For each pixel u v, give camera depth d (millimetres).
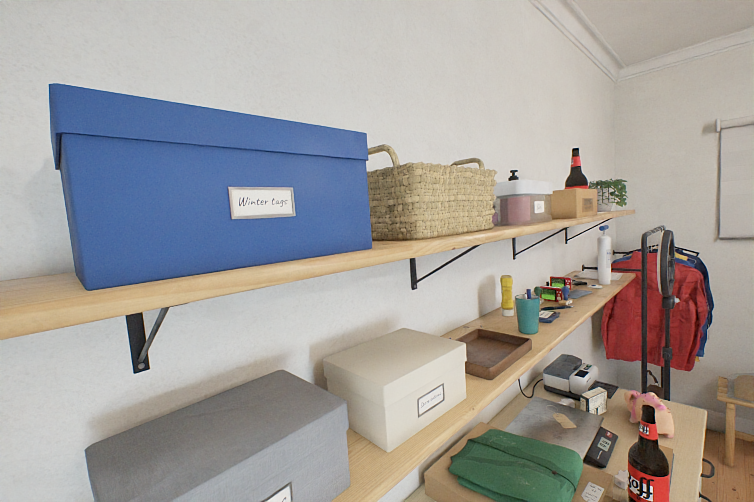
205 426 459
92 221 292
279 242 411
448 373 679
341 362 661
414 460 558
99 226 296
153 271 323
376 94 901
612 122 2680
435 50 1076
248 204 384
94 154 293
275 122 401
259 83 678
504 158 1414
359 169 495
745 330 2338
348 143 475
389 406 570
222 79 629
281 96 711
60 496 484
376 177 659
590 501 870
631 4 1774
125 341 533
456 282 1178
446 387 675
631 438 1192
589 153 2258
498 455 1020
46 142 469
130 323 532
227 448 409
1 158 440
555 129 1817
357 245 494
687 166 2451
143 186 317
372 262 486
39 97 463
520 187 888
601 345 2545
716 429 2486
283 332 722
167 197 330
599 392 1335
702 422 1249
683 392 2610
